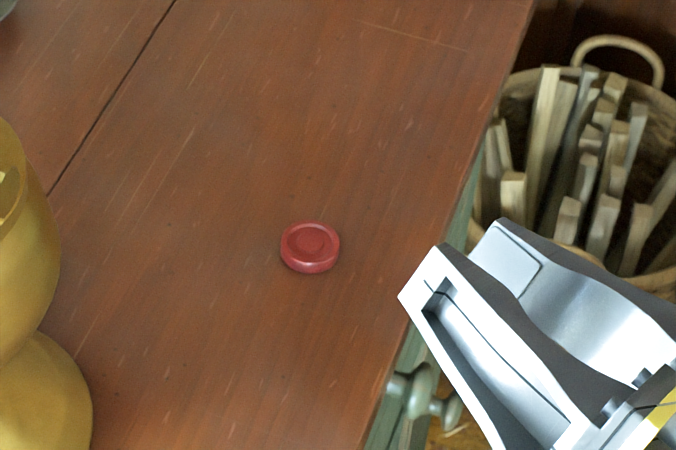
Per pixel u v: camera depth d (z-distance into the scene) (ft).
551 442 1.244
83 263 2.431
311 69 2.779
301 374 2.315
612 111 5.249
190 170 2.586
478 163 3.537
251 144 2.638
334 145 2.652
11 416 2.129
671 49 5.961
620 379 1.440
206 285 2.419
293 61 2.790
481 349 1.272
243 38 2.822
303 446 2.228
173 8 2.865
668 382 1.216
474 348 1.277
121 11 2.849
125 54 2.770
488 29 2.891
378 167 2.623
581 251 4.724
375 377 2.321
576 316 1.458
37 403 2.164
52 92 2.689
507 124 5.660
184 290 2.409
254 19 2.861
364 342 2.365
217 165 2.598
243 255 2.467
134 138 2.627
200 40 2.810
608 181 5.040
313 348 2.350
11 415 2.129
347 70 2.784
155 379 2.289
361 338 2.370
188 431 2.231
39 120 2.640
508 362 1.256
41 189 1.889
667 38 5.930
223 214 2.524
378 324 2.391
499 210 5.375
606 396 1.203
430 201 2.578
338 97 2.734
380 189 2.589
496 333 1.264
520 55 6.230
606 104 5.271
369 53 2.820
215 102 2.702
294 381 2.305
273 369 2.317
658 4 5.831
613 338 1.450
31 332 1.891
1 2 2.804
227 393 2.281
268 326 2.373
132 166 2.582
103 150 2.602
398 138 2.675
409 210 2.561
